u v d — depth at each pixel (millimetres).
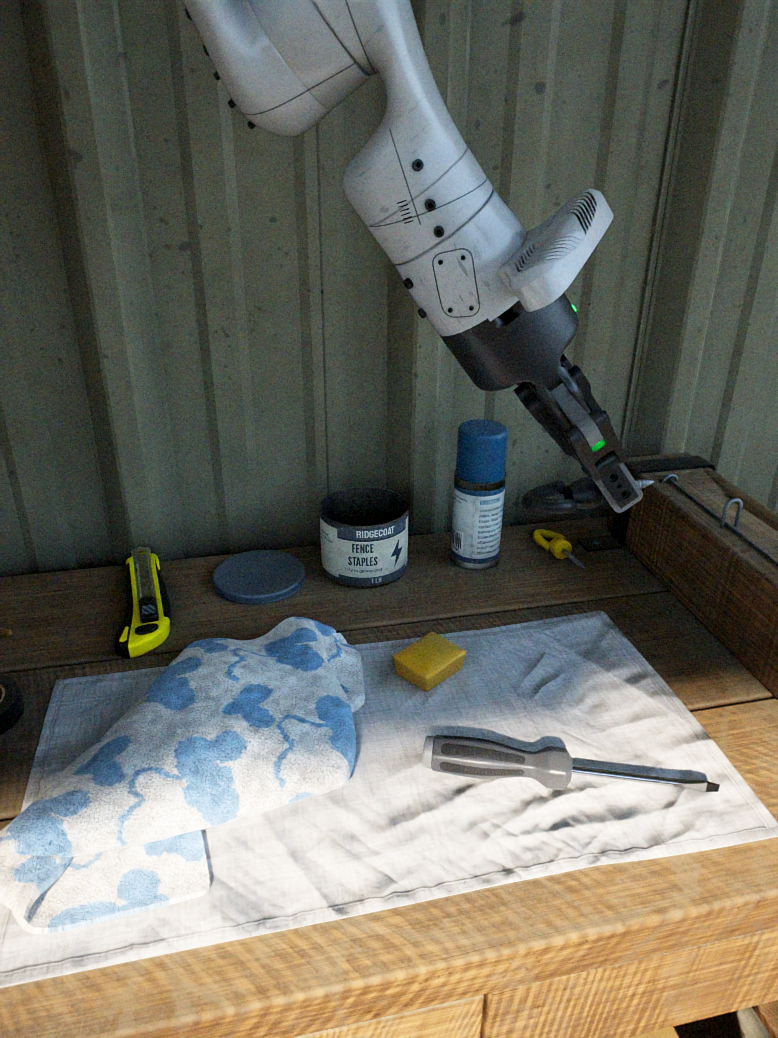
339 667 668
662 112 783
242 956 447
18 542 836
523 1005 483
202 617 745
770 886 491
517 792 555
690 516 746
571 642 715
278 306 785
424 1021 467
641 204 821
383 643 709
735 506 765
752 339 920
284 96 392
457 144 415
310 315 791
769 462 1014
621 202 810
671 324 870
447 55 688
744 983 532
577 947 464
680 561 766
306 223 751
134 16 651
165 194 716
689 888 489
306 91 393
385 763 579
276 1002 425
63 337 753
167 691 595
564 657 695
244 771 529
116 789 508
